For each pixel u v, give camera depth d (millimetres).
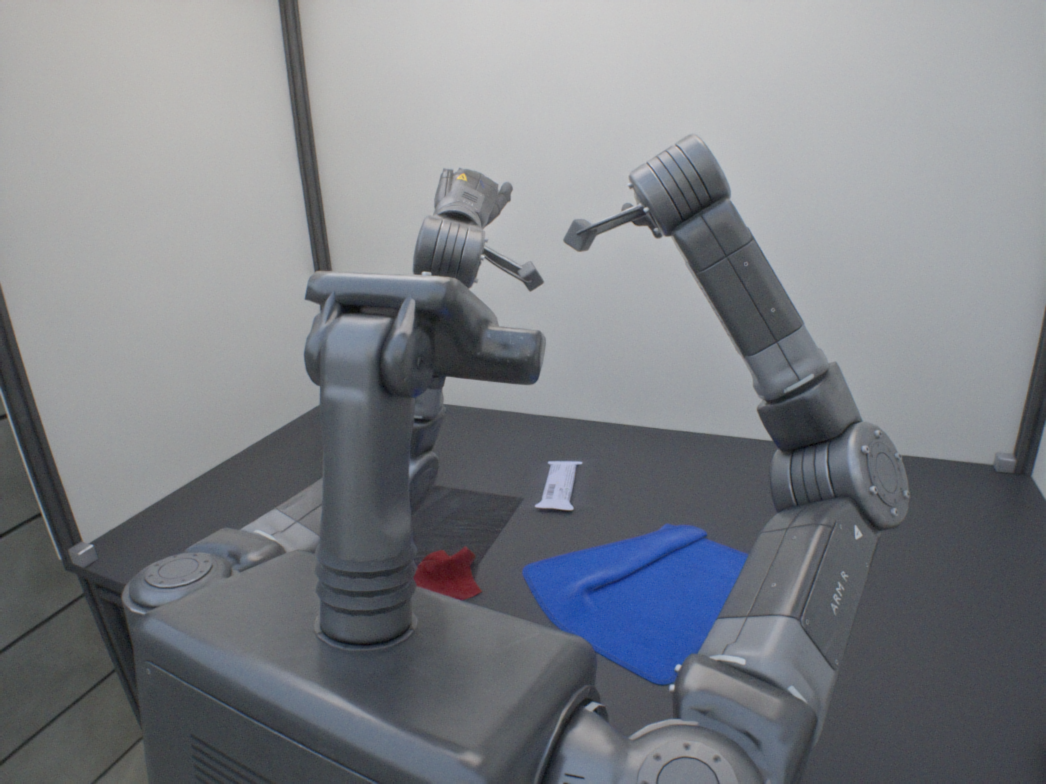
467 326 417
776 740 355
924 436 1123
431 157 1297
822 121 1015
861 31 947
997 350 1029
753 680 390
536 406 1408
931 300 1044
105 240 989
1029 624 725
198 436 1205
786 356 547
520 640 422
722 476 1120
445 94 1239
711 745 355
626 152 1152
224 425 1264
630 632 776
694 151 533
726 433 1266
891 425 1140
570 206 1226
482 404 1459
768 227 1106
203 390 1207
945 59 916
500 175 1256
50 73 867
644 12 1057
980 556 858
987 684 650
